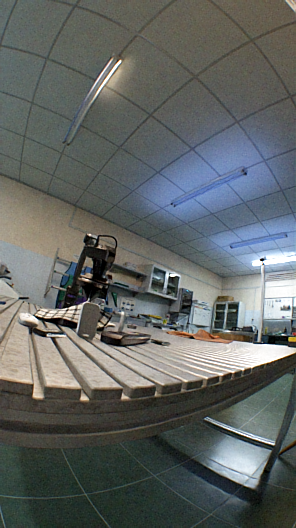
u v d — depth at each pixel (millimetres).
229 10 352
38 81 1041
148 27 621
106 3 378
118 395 136
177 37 689
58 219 3188
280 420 1193
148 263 4370
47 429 108
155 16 516
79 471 543
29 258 2801
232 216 2901
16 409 87
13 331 222
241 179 2084
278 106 1035
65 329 408
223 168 1994
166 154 1975
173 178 2357
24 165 2307
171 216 3290
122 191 2809
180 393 176
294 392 699
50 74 995
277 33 395
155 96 1275
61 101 1327
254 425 1188
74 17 463
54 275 3049
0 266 1906
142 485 525
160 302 4449
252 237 3382
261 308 1059
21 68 839
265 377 352
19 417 92
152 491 484
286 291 4399
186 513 326
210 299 5715
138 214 3413
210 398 221
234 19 419
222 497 409
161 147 1884
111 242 3813
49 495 310
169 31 644
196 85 1099
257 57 680
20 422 98
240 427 1185
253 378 288
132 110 1453
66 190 2931
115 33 673
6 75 855
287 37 386
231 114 1293
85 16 475
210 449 888
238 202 2529
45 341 233
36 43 622
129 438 142
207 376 212
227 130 1482
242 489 440
